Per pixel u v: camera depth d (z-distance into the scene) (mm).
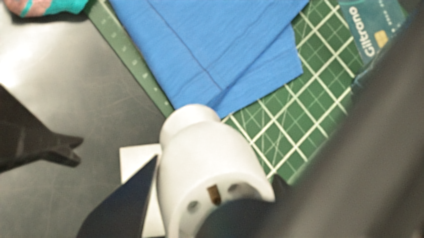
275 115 449
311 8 481
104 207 200
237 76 447
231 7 460
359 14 486
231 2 461
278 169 437
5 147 200
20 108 207
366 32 482
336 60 472
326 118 456
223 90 440
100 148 421
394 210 65
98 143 422
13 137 203
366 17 486
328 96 461
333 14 483
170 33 436
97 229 188
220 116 437
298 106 455
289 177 437
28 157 212
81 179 413
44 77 429
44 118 421
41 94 425
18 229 396
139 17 433
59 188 409
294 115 452
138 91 438
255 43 455
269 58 457
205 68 437
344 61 473
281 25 463
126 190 214
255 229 87
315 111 456
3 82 423
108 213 198
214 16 456
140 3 438
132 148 384
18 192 403
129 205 205
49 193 407
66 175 412
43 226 400
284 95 455
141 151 378
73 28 443
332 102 461
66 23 444
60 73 432
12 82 424
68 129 421
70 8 435
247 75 450
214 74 438
